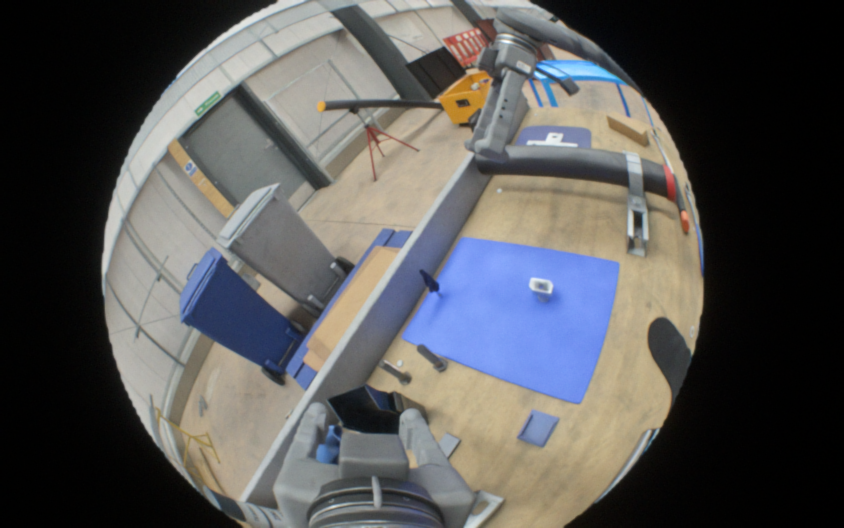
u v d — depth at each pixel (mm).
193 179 2389
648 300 269
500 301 409
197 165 2391
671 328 214
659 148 340
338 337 1612
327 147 3812
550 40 212
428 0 4212
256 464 1465
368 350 437
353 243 2476
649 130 398
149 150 1794
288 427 355
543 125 638
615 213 377
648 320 255
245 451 1591
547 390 294
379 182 2982
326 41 3171
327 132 3747
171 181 2292
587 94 2219
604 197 408
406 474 107
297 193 3700
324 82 3455
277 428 1612
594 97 2116
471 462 286
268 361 1764
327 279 2052
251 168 3138
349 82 3745
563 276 374
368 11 3379
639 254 310
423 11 4258
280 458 340
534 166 436
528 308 378
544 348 330
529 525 169
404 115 4275
